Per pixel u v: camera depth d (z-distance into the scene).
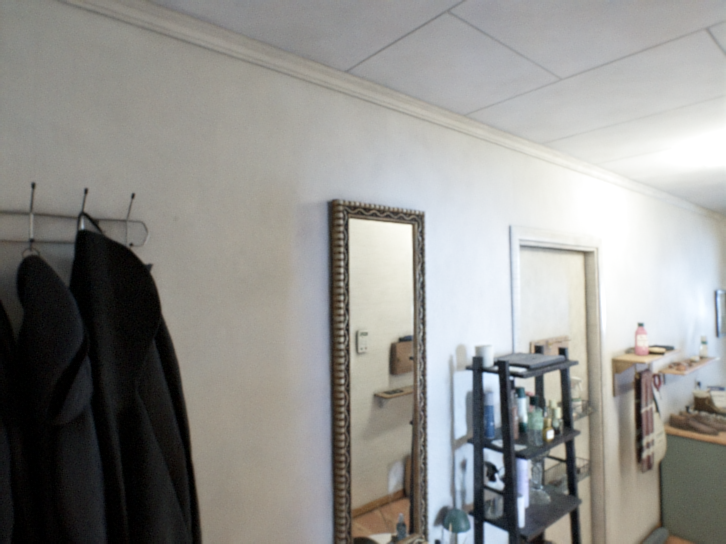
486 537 1.867
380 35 1.225
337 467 1.369
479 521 1.655
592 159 2.481
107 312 0.928
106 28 1.023
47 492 0.787
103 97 1.014
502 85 1.544
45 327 0.800
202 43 1.158
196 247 1.139
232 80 1.218
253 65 1.260
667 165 2.624
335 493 1.374
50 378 0.794
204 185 1.158
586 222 2.580
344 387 1.383
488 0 1.078
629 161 2.530
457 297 1.800
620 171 2.755
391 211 1.529
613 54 1.339
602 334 2.633
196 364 1.128
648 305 3.177
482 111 1.775
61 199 0.956
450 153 1.807
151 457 0.905
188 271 1.124
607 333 2.710
